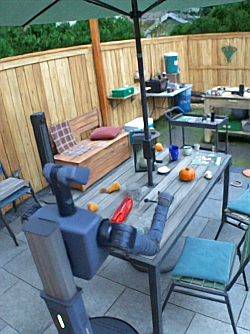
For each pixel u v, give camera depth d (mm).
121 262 2589
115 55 4973
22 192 3085
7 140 3427
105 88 4698
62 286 1080
